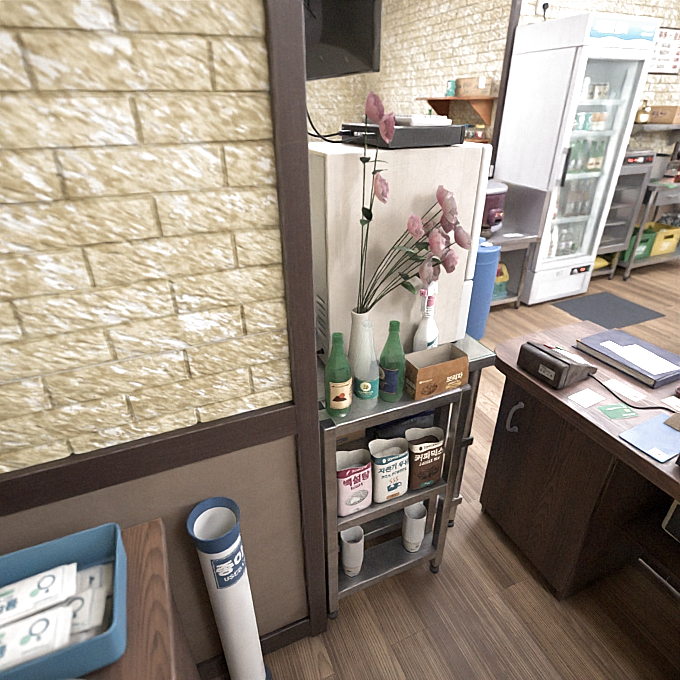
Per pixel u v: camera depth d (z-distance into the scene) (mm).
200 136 640
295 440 979
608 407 1148
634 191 3662
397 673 1256
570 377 1217
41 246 622
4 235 598
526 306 3513
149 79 586
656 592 1457
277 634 1274
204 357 800
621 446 1032
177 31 576
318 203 1030
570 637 1337
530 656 1292
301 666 1274
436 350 1164
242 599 979
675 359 1303
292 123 661
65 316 675
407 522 1381
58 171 597
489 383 2555
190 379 817
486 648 1312
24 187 583
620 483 1189
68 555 634
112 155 608
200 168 659
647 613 1397
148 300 715
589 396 1191
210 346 798
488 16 3263
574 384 1245
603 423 1093
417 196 1066
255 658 1110
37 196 594
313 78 1023
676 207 4701
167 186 652
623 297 3662
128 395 778
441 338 1314
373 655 1298
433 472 1278
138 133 614
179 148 639
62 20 526
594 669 1260
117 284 692
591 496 1192
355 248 1062
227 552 885
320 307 1169
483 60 3394
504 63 3185
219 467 927
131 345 736
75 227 627
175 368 787
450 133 1018
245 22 600
